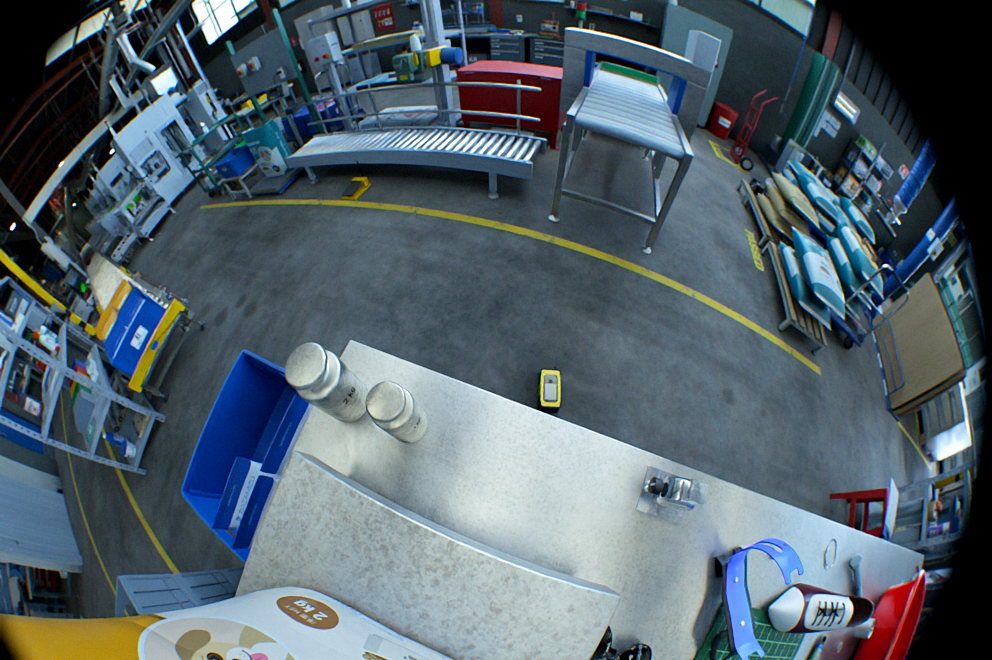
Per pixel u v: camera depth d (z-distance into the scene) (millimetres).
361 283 1573
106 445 1398
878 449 698
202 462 653
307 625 141
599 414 1182
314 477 258
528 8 2042
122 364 1022
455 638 194
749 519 259
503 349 1336
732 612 194
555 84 1455
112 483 1255
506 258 1538
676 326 1297
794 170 1385
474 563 220
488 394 368
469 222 1678
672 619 233
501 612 201
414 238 1668
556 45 2209
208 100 2369
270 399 892
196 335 1632
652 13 1339
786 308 1142
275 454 584
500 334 1365
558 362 1287
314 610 165
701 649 201
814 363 1093
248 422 815
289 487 256
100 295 1971
